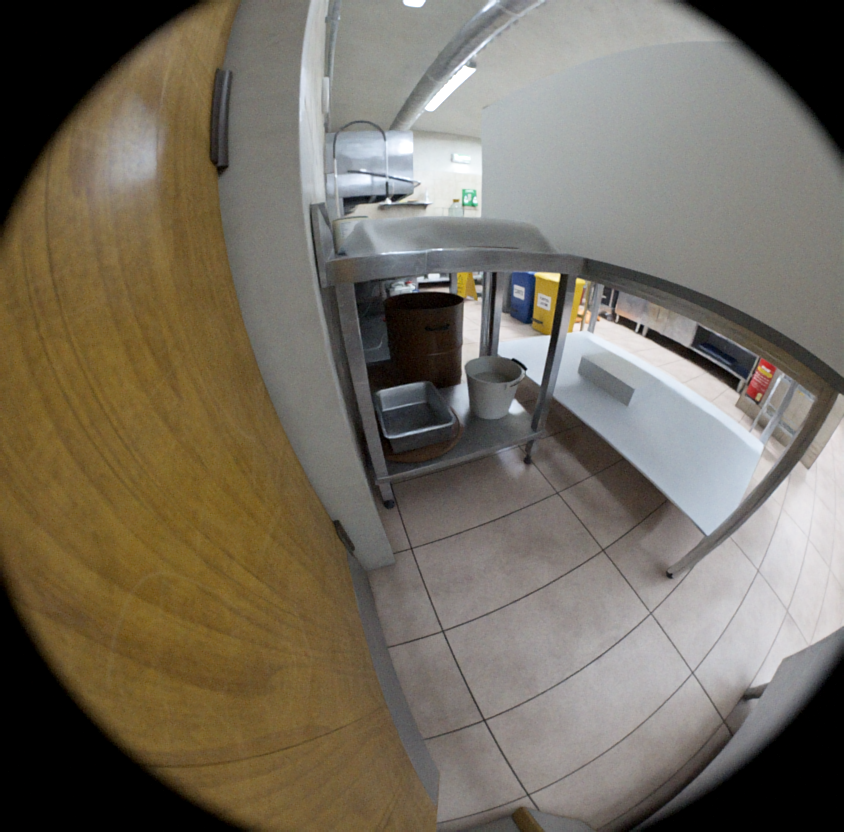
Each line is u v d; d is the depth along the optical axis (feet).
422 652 1.863
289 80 0.427
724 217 0.998
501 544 2.837
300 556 0.972
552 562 2.591
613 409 3.655
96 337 0.197
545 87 1.663
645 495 3.180
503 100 2.312
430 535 2.964
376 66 3.946
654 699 1.022
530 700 1.390
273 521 0.838
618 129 1.364
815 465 2.544
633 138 1.302
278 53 0.304
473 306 10.964
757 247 0.853
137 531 0.232
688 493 2.272
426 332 3.856
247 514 0.664
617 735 0.836
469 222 2.018
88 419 0.178
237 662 0.301
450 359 4.288
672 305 1.799
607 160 1.684
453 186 12.704
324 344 1.167
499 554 2.734
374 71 4.227
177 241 0.419
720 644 1.168
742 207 0.812
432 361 4.156
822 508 1.640
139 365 0.318
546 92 1.707
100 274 0.182
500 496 3.407
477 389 3.429
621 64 0.772
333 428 1.437
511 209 3.290
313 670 0.573
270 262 0.877
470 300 11.862
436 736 1.152
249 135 0.528
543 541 2.824
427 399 3.994
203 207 0.518
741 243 0.966
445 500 3.380
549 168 2.371
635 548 2.553
